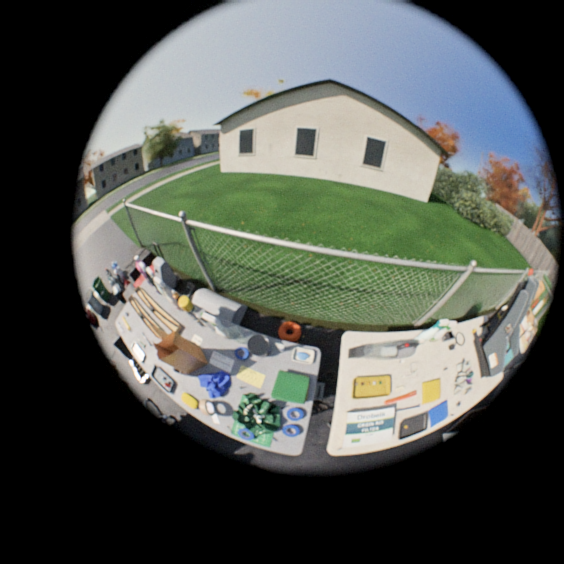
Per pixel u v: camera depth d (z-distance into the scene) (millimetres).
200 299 1186
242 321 1293
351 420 263
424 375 420
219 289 1522
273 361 535
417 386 373
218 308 1168
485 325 534
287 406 338
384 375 480
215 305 1182
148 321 404
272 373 478
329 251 895
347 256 889
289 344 630
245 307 1404
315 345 1203
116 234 1565
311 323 1416
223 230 944
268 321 1361
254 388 388
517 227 3782
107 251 1021
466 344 488
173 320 525
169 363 229
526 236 2791
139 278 1069
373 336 692
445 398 222
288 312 1462
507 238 4821
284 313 1479
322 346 1199
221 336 562
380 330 1359
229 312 1173
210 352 475
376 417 257
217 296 1323
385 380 451
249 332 644
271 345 608
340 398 391
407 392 360
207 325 538
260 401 324
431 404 233
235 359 493
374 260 878
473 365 315
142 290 555
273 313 1457
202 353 446
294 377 452
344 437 178
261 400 329
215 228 949
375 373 497
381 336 689
